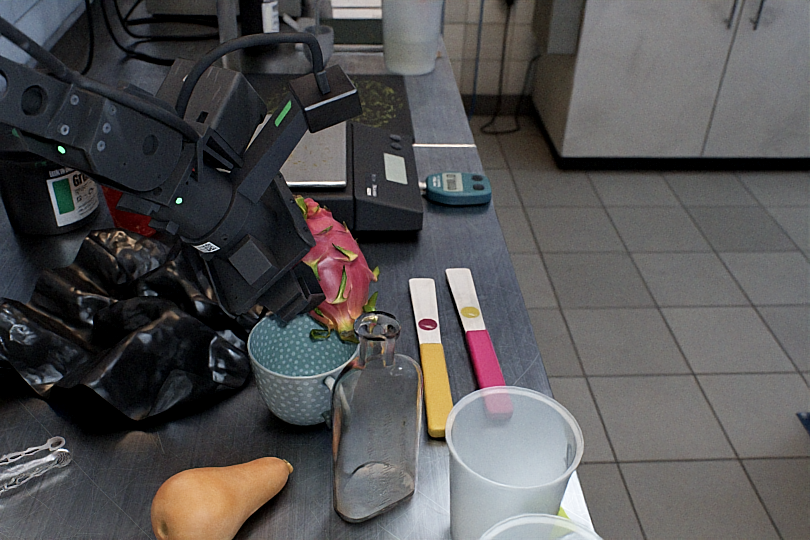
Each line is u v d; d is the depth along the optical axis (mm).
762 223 2828
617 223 2792
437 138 1230
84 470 671
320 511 645
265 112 609
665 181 3070
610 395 2069
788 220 2853
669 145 3020
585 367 2156
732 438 1959
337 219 971
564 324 2309
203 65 519
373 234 994
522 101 3486
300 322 748
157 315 731
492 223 1027
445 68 1481
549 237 2699
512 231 2723
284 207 637
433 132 1248
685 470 1868
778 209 2916
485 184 1075
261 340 726
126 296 826
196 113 562
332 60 1494
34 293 805
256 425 720
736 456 1913
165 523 577
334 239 675
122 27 1604
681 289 2475
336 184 954
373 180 1002
